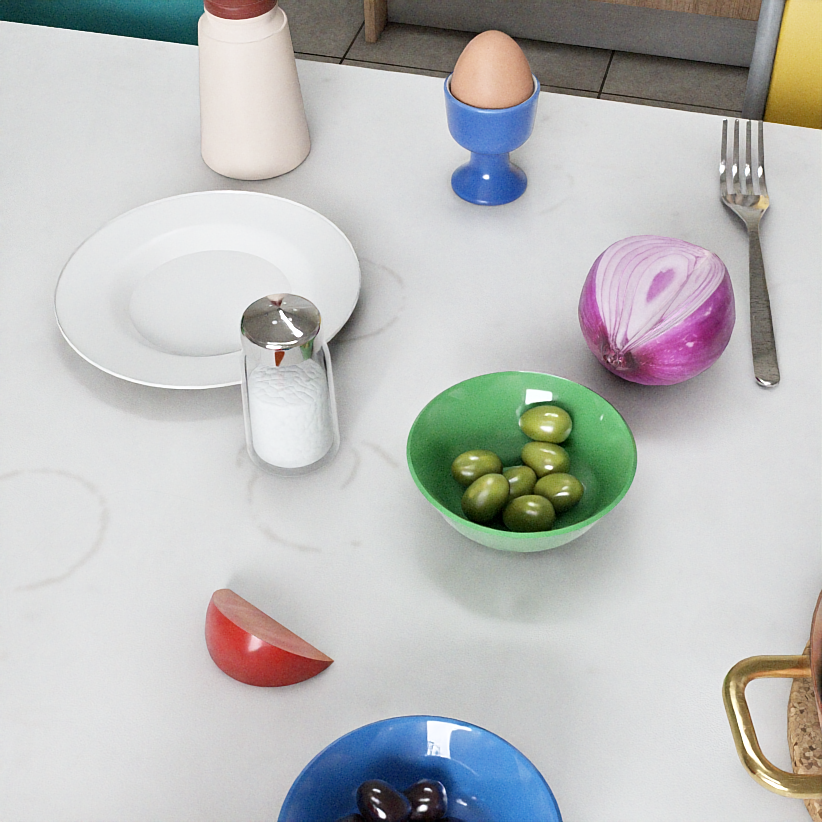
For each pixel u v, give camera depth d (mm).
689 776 515
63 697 543
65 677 550
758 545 592
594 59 2280
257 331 576
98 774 519
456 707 538
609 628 563
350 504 611
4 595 579
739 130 809
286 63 750
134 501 614
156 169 790
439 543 595
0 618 571
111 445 639
